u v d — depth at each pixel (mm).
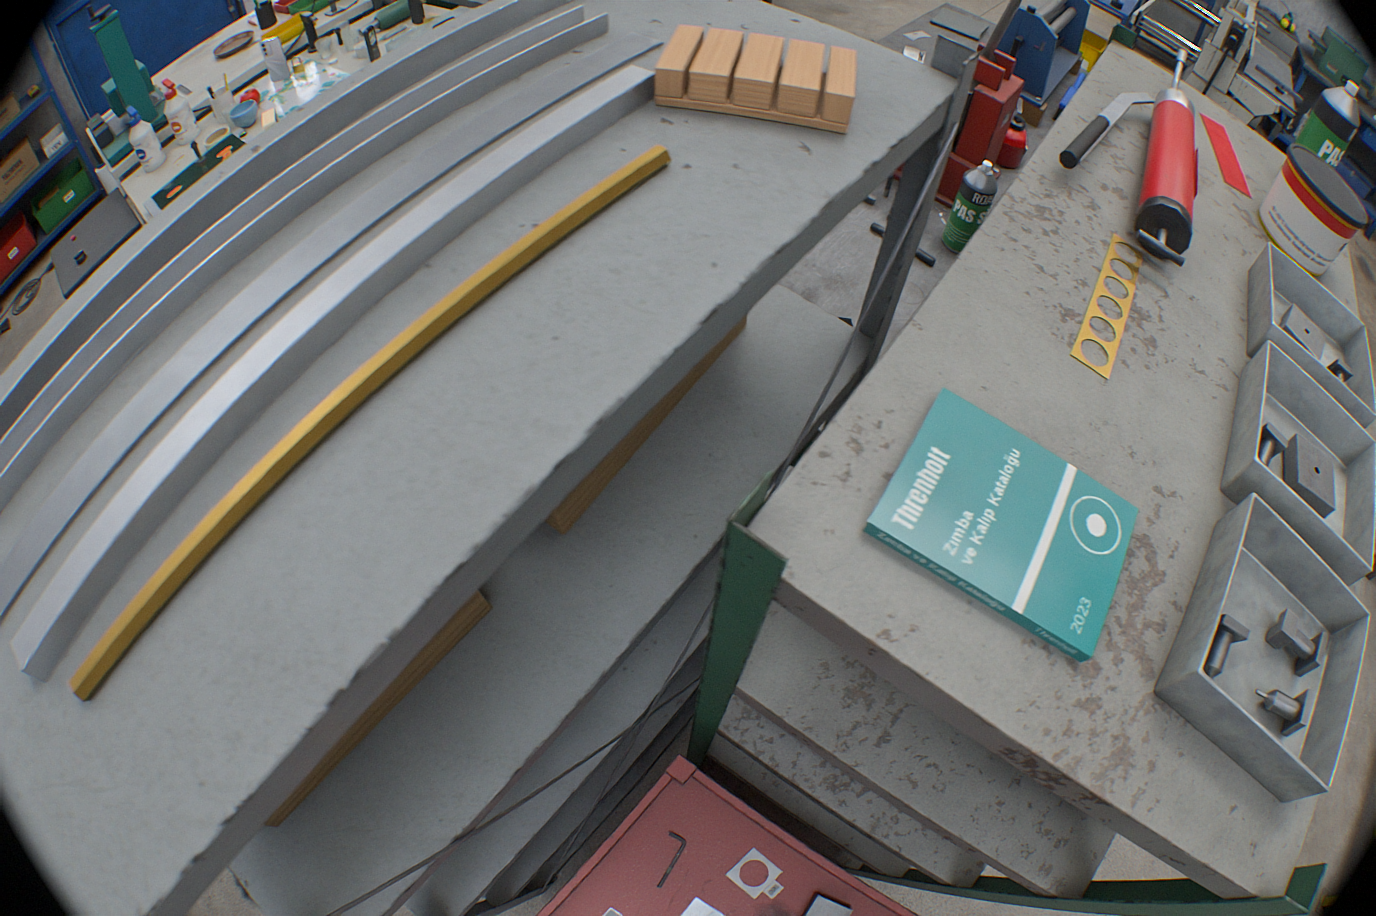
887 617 344
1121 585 353
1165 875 1334
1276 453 386
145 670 222
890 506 363
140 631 227
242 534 258
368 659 237
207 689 222
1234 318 476
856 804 787
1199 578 350
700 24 484
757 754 821
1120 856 1384
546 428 290
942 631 341
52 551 244
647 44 455
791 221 359
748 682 598
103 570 230
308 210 365
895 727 577
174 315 319
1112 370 434
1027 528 358
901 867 989
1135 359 441
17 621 221
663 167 380
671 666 897
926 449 382
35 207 2416
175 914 183
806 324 753
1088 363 434
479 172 347
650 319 321
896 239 627
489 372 304
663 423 683
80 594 220
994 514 362
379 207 357
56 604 211
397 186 367
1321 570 313
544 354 309
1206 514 377
